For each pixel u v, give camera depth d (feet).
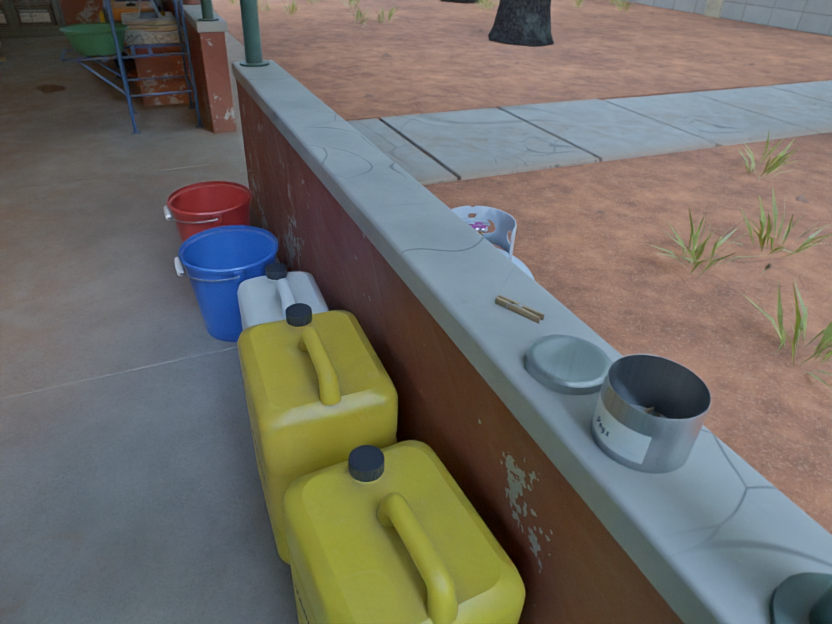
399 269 3.122
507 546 2.652
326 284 4.878
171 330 5.654
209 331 5.566
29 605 3.375
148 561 3.629
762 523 1.717
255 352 3.337
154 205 8.075
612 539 1.898
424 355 3.129
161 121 11.407
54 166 9.256
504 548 2.686
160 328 5.677
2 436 4.456
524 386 2.204
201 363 5.250
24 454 4.314
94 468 4.224
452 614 2.069
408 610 2.110
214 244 5.657
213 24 9.848
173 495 4.049
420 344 3.151
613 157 10.363
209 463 4.297
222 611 3.381
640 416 1.765
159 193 8.428
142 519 3.880
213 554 3.683
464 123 11.757
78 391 4.899
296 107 5.366
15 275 6.439
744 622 1.469
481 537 2.372
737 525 1.709
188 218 5.959
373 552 2.297
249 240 5.713
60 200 8.156
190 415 4.702
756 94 14.834
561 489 2.127
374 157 4.271
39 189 8.468
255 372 3.217
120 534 3.781
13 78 14.204
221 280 4.967
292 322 3.473
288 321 3.493
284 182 5.646
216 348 5.438
